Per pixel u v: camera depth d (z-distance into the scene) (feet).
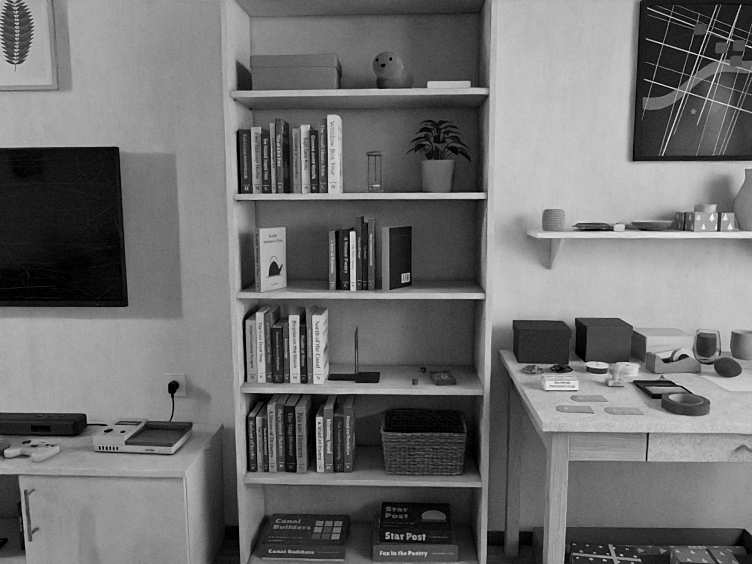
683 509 7.398
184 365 7.445
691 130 6.768
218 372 7.437
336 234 6.457
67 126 7.127
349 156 6.915
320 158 6.206
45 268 7.152
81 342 7.466
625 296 7.093
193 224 7.211
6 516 7.697
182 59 6.967
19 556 6.866
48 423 7.008
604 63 6.765
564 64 6.786
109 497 6.283
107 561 6.380
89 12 6.945
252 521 6.921
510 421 7.030
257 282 6.288
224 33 5.903
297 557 6.708
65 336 7.465
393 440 6.489
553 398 5.463
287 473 6.621
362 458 6.991
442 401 7.242
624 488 7.397
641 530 7.272
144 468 6.229
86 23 6.962
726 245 6.964
